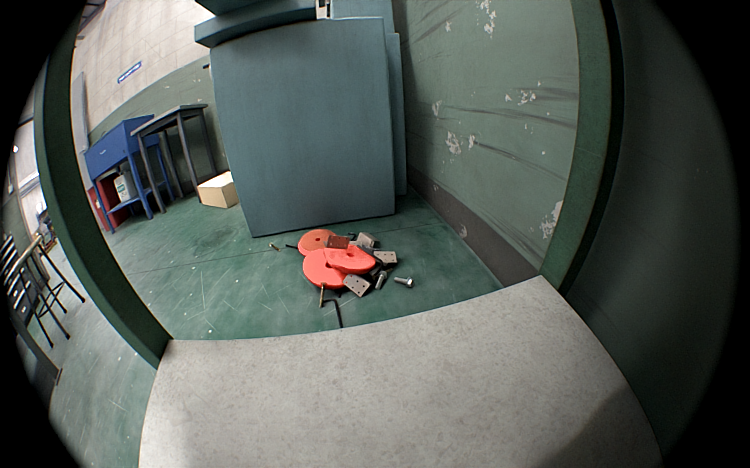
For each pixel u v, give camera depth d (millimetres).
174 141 1425
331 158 748
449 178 751
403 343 229
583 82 139
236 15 374
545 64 245
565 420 113
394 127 903
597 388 122
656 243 130
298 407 170
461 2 356
